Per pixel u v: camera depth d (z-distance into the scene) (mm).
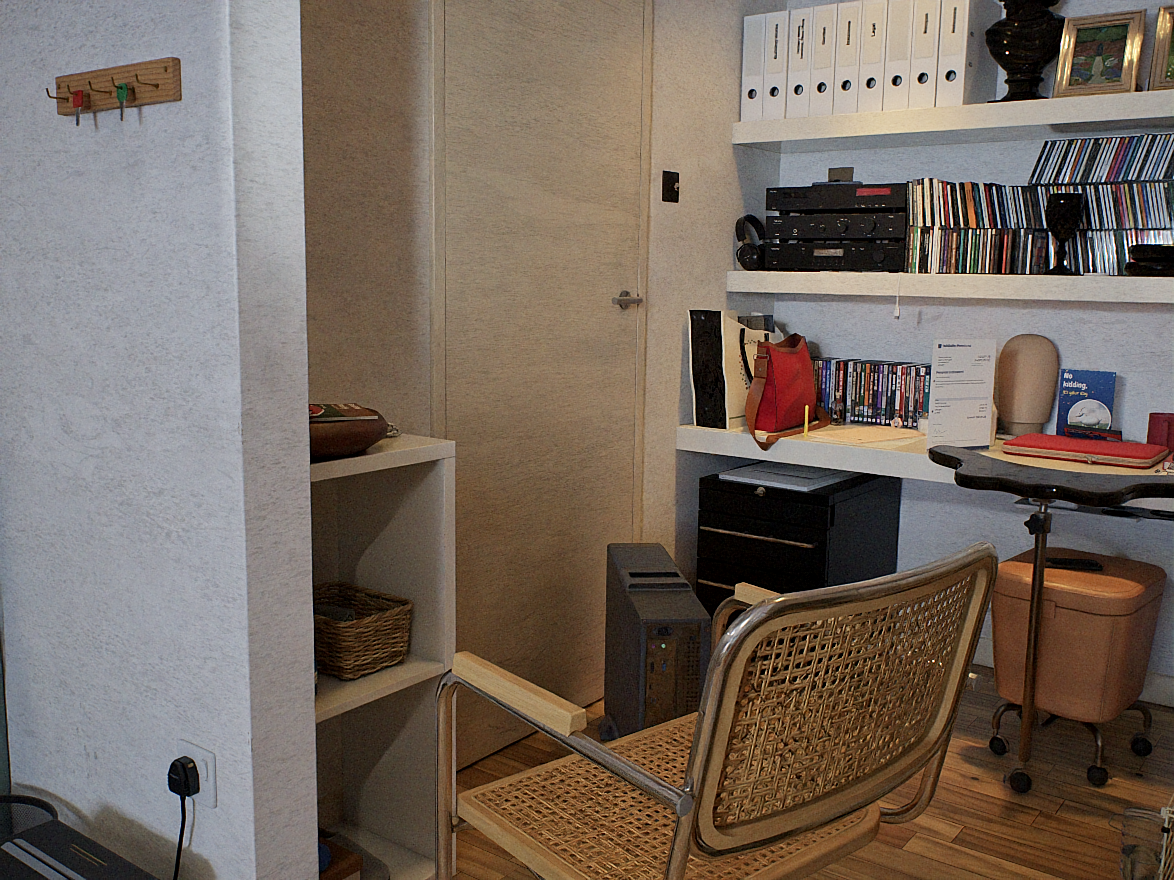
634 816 1535
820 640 1228
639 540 3212
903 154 3448
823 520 3120
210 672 1617
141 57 1553
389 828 2292
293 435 1584
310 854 1690
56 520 1838
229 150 1458
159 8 1515
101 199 1652
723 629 1875
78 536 1801
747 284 3449
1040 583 2546
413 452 2011
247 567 1543
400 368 2404
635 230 3040
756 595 1797
